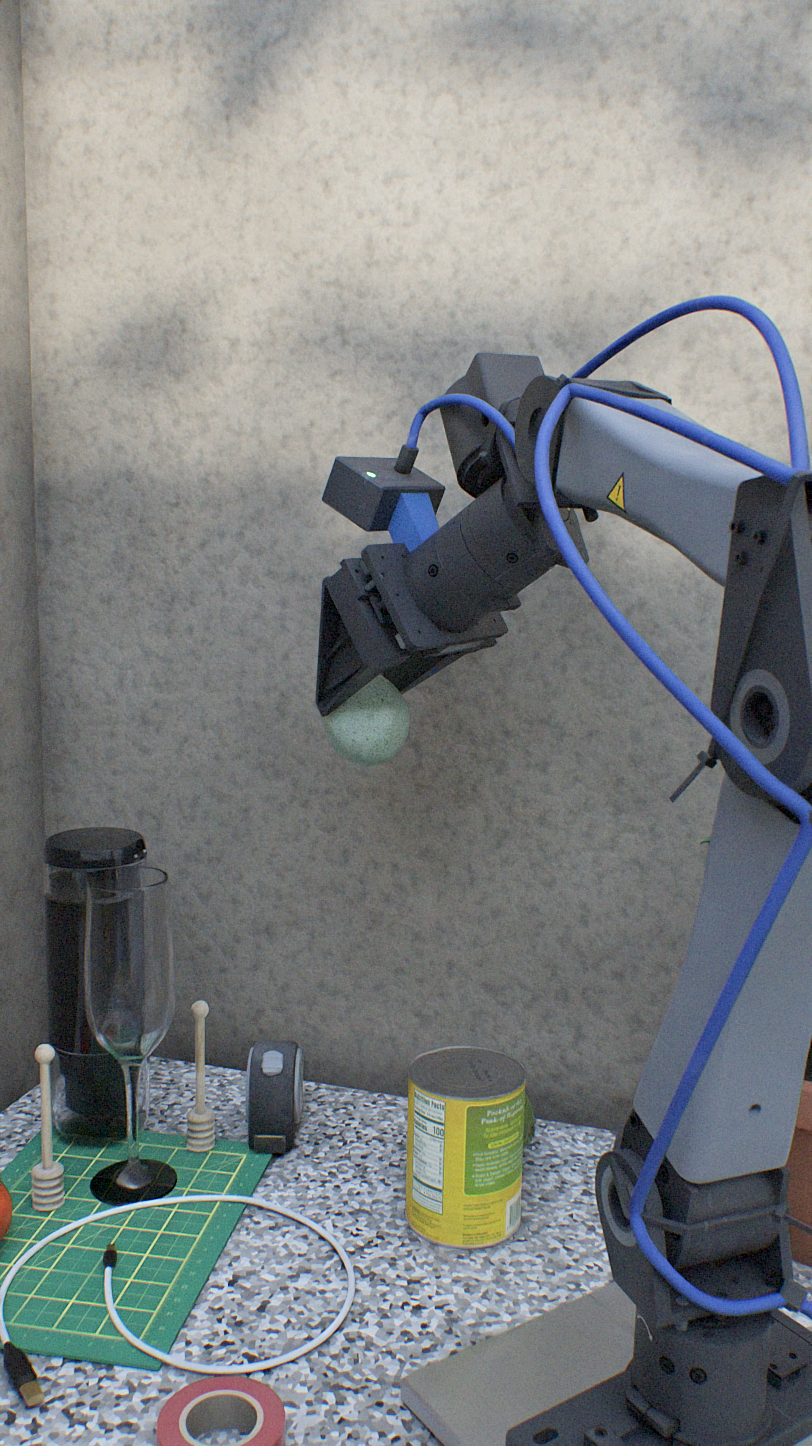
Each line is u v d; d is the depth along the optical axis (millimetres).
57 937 857
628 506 581
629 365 862
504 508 720
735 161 822
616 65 835
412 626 761
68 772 1049
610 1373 647
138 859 871
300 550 956
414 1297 728
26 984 1053
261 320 936
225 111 920
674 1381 581
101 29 938
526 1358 657
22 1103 954
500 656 922
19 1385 637
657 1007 928
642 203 843
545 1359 656
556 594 902
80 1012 860
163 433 975
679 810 900
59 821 1059
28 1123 924
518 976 957
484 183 872
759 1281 598
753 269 829
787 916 511
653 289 850
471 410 756
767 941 518
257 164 919
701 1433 580
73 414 995
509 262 876
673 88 826
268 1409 608
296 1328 698
